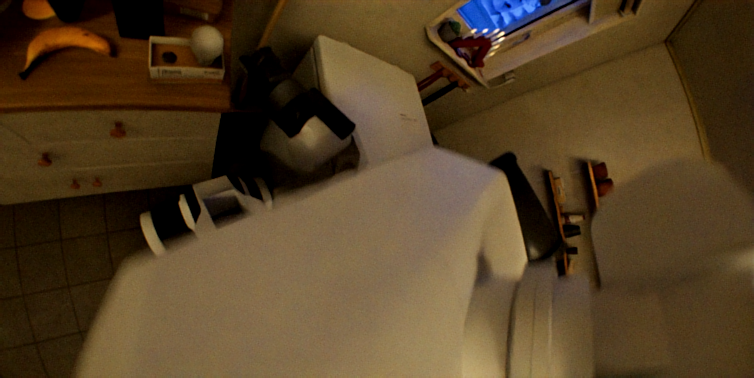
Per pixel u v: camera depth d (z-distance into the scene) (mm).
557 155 1574
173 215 677
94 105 204
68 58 165
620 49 1011
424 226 79
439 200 96
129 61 242
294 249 57
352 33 745
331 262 57
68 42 154
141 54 258
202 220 370
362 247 64
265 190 994
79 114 215
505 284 74
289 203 72
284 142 862
